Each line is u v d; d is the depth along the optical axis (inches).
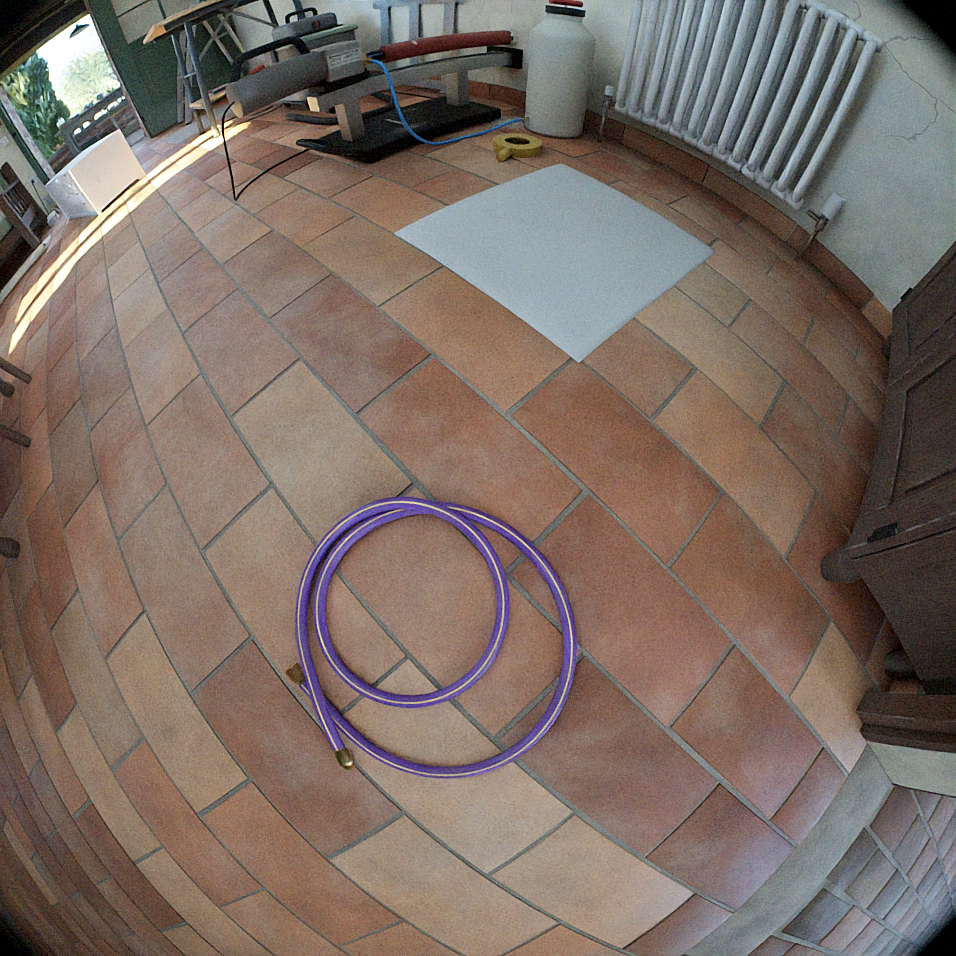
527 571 18.16
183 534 19.04
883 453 14.41
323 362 22.44
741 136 20.16
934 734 7.07
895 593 11.32
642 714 15.63
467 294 24.00
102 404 22.71
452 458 20.12
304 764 15.04
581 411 20.92
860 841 9.43
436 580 18.14
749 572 17.65
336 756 14.47
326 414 21.20
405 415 21.02
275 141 38.00
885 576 11.67
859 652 15.26
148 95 45.12
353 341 22.90
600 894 11.96
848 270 23.54
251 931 10.10
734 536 18.34
